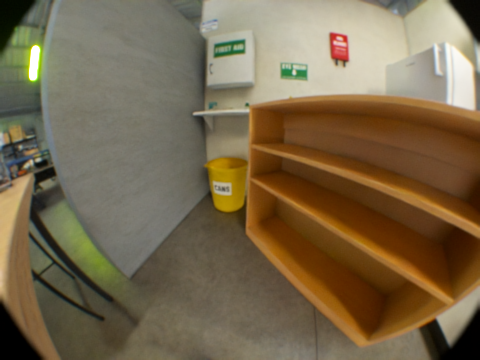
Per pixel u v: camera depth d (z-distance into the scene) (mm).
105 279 433
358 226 339
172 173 914
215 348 277
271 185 658
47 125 186
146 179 677
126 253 510
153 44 472
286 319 393
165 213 857
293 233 846
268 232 869
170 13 452
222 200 1165
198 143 1234
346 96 251
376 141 356
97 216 378
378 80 704
